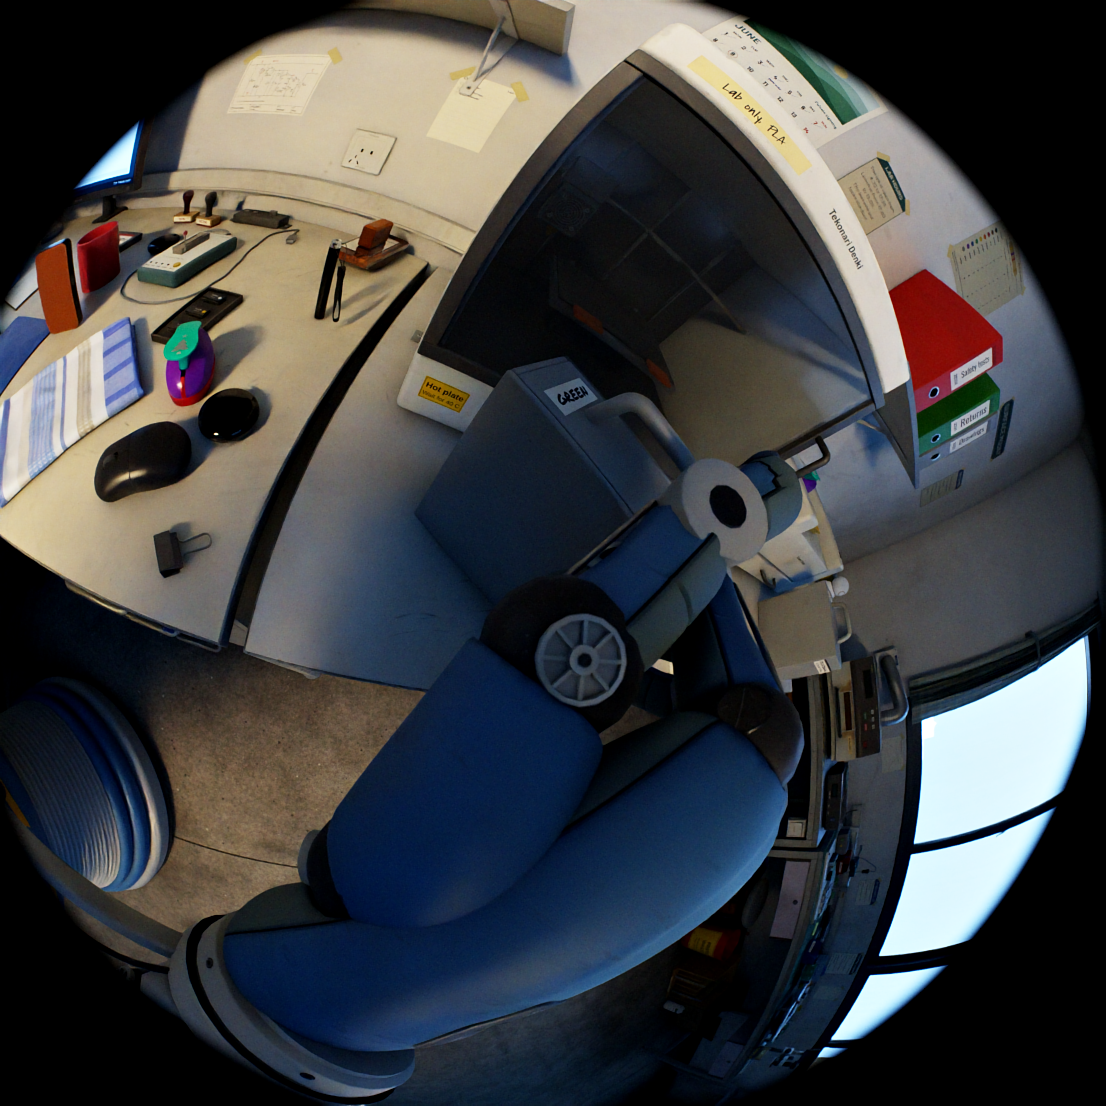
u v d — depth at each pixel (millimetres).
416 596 296
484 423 205
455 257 507
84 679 343
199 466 209
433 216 405
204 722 565
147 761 382
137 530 161
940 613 955
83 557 119
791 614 638
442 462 361
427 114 216
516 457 208
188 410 208
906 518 1070
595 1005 642
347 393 320
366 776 55
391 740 61
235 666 672
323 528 266
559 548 234
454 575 324
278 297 297
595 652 56
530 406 180
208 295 221
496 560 285
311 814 637
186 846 372
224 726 597
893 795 847
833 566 676
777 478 84
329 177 295
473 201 396
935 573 1026
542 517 226
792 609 642
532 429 189
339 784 716
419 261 485
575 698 56
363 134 225
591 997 666
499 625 66
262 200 286
